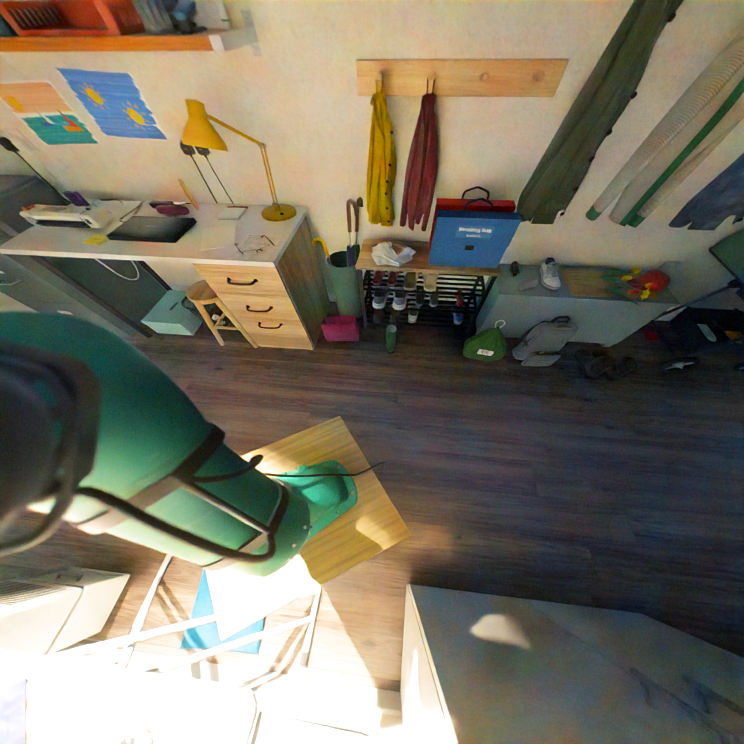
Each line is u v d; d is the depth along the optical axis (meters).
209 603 1.008
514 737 0.359
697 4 0.741
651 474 1.281
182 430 0.183
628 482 1.261
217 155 1.198
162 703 0.335
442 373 1.627
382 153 1.047
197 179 1.302
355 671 0.925
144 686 0.344
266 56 0.909
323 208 1.373
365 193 1.286
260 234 1.188
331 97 0.987
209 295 1.405
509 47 0.841
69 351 0.124
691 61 0.832
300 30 0.851
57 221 1.219
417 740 0.559
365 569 1.086
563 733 0.375
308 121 1.057
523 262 1.550
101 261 1.589
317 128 1.075
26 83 1.034
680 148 0.931
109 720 0.327
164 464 0.175
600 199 1.173
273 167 1.221
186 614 1.015
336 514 0.596
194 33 0.755
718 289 1.493
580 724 0.395
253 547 0.252
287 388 1.580
